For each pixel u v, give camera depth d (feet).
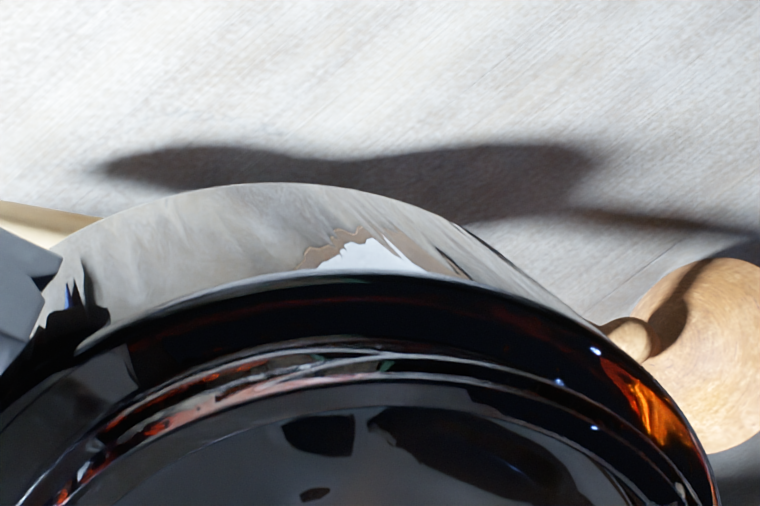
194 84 1.140
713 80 1.325
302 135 1.214
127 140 1.158
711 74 1.319
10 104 1.097
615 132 1.334
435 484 0.374
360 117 1.220
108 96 1.121
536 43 1.224
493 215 1.362
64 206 1.187
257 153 1.212
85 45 1.081
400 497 0.375
